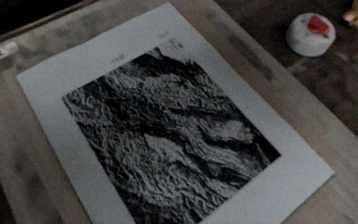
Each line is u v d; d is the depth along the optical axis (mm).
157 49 407
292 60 423
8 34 430
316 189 318
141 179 315
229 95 373
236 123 353
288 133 348
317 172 325
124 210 299
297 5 481
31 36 413
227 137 344
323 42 397
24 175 315
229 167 325
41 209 299
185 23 434
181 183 315
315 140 348
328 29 391
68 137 336
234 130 348
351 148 344
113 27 427
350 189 320
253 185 316
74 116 351
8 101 360
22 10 1529
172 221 295
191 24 435
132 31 420
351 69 418
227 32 430
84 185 309
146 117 353
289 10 475
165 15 440
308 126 357
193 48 409
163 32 423
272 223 296
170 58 400
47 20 445
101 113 354
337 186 321
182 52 406
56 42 409
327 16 471
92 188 308
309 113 366
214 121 353
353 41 446
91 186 309
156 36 419
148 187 311
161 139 339
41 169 319
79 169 317
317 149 342
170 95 370
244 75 392
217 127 350
